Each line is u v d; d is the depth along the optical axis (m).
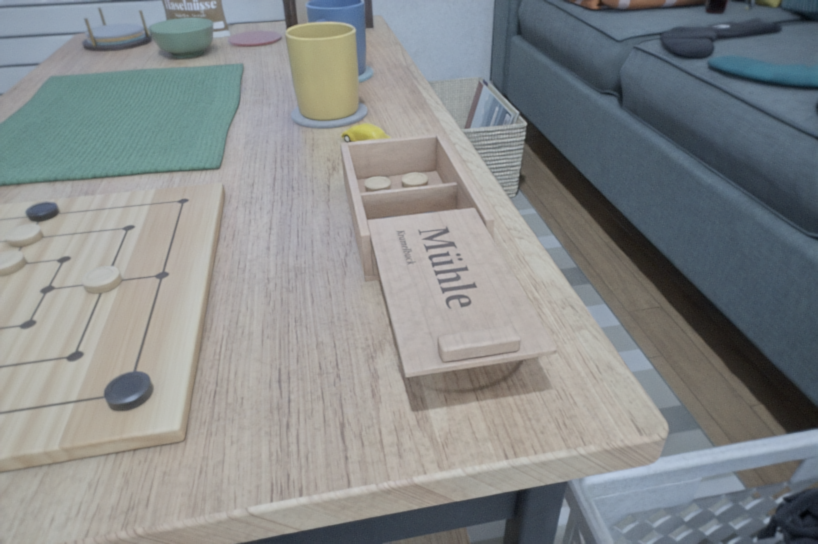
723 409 0.903
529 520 0.400
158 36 0.919
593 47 1.216
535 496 0.384
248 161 0.615
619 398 0.332
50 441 0.304
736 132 0.838
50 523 0.279
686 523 0.599
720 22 1.182
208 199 0.521
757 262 0.823
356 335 0.382
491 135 1.355
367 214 0.494
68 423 0.313
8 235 0.462
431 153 0.560
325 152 0.629
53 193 0.564
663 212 1.031
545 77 1.461
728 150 0.859
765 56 0.968
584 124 1.285
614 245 1.290
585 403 0.330
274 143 0.653
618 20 1.220
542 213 1.416
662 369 0.976
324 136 0.666
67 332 0.375
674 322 1.073
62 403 0.325
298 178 0.578
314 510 0.289
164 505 0.284
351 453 0.306
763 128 0.796
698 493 0.780
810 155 0.727
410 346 0.318
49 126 0.702
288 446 0.311
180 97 0.781
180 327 0.376
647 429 0.314
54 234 0.477
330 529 0.383
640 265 1.225
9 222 0.495
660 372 0.970
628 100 1.119
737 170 0.854
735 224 0.857
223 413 0.331
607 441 0.308
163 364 0.348
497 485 0.306
